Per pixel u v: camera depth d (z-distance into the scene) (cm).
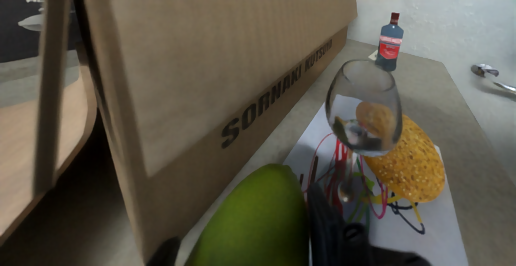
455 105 19.3
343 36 34.1
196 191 8.5
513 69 28.5
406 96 20.5
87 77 12.1
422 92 21.5
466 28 31.6
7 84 18.9
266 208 6.8
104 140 12.2
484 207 10.2
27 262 7.4
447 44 33.6
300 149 13.2
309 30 14.6
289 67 11.6
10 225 6.4
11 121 13.3
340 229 6.2
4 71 19.1
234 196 7.5
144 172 6.3
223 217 6.7
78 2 6.8
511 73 28.7
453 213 9.8
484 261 8.1
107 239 8.2
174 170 7.3
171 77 5.4
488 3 29.4
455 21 32.4
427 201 9.8
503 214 9.9
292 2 12.3
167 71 5.3
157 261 5.5
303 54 13.4
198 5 6.3
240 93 7.8
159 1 5.2
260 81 9.0
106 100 5.4
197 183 8.5
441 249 8.4
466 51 32.0
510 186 11.4
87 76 12.1
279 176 8.3
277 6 10.6
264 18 9.5
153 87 5.0
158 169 5.0
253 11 8.8
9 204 7.0
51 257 7.6
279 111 15.0
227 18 7.4
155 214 6.9
